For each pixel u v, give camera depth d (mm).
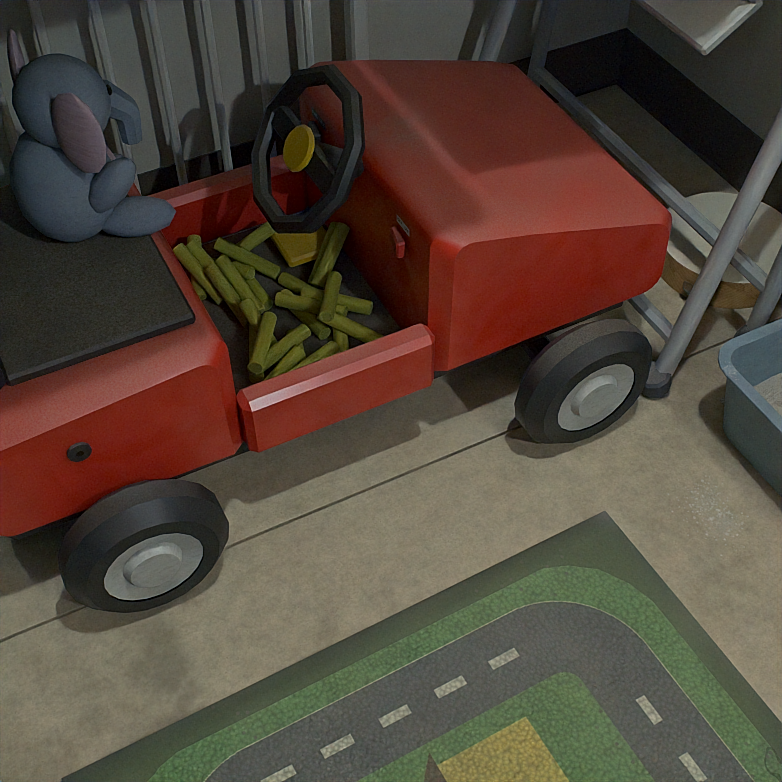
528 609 1214
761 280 1385
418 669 1168
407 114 1301
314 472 1347
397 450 1369
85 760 1112
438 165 1232
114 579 1143
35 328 1085
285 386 1172
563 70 1815
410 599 1230
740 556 1264
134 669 1177
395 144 1248
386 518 1302
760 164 1221
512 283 1223
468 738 1118
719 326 1505
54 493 1113
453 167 1234
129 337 1079
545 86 1682
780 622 1208
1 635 1205
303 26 1475
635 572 1244
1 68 1374
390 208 1215
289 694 1151
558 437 1323
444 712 1136
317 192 1435
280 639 1199
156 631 1206
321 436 1384
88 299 1111
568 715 1133
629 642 1187
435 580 1246
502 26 1586
